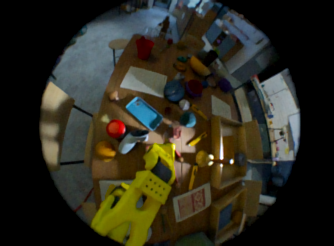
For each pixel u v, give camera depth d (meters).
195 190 0.326
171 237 0.222
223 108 0.533
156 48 0.458
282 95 1.007
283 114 1.018
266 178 2.060
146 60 0.418
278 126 1.128
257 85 1.246
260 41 1.148
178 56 0.525
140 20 1.797
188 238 0.217
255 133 0.590
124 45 0.743
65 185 0.497
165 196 0.097
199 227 0.273
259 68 1.891
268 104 1.060
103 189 0.205
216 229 0.238
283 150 0.958
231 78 2.431
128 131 0.302
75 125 0.736
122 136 0.268
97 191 0.204
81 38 0.953
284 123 0.996
